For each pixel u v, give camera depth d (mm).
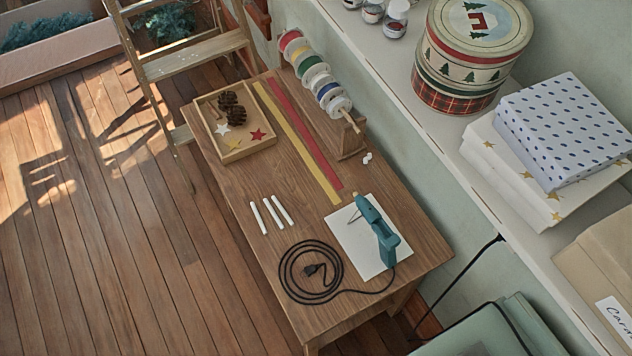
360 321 1590
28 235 1952
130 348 1723
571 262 546
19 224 1978
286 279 1113
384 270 1116
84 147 2170
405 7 722
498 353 950
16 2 2673
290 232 1173
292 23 1557
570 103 555
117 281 1850
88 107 2288
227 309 1791
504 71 616
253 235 1170
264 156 1286
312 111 1345
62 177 2091
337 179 1247
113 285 1842
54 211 2007
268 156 1286
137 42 2505
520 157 575
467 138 620
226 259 1891
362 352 1708
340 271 1121
